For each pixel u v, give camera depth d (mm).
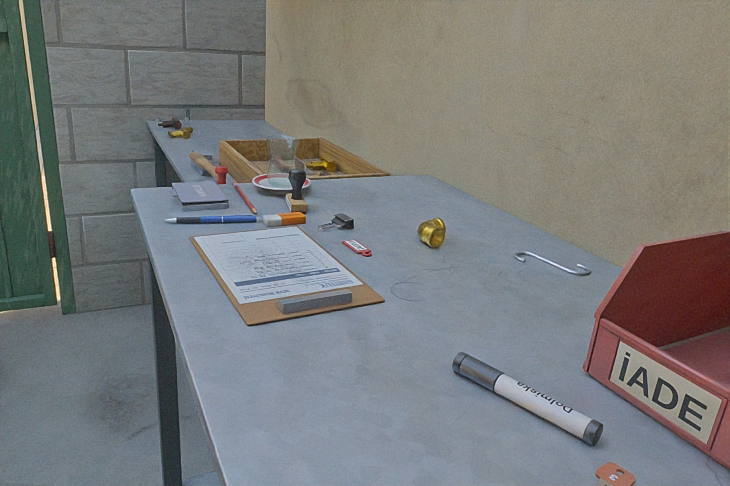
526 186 972
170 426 1126
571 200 884
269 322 591
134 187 2202
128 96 2083
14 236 2120
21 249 2145
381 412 468
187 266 707
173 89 2137
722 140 667
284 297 639
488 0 1017
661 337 578
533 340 596
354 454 421
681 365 453
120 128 2108
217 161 1626
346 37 1559
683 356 570
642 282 529
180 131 1887
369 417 461
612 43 791
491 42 1020
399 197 1054
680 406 458
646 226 769
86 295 2268
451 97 1145
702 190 694
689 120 701
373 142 1471
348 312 625
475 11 1053
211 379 494
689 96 698
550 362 558
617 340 502
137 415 1737
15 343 2052
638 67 758
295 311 608
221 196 930
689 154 705
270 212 923
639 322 550
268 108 2264
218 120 2236
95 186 2141
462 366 517
